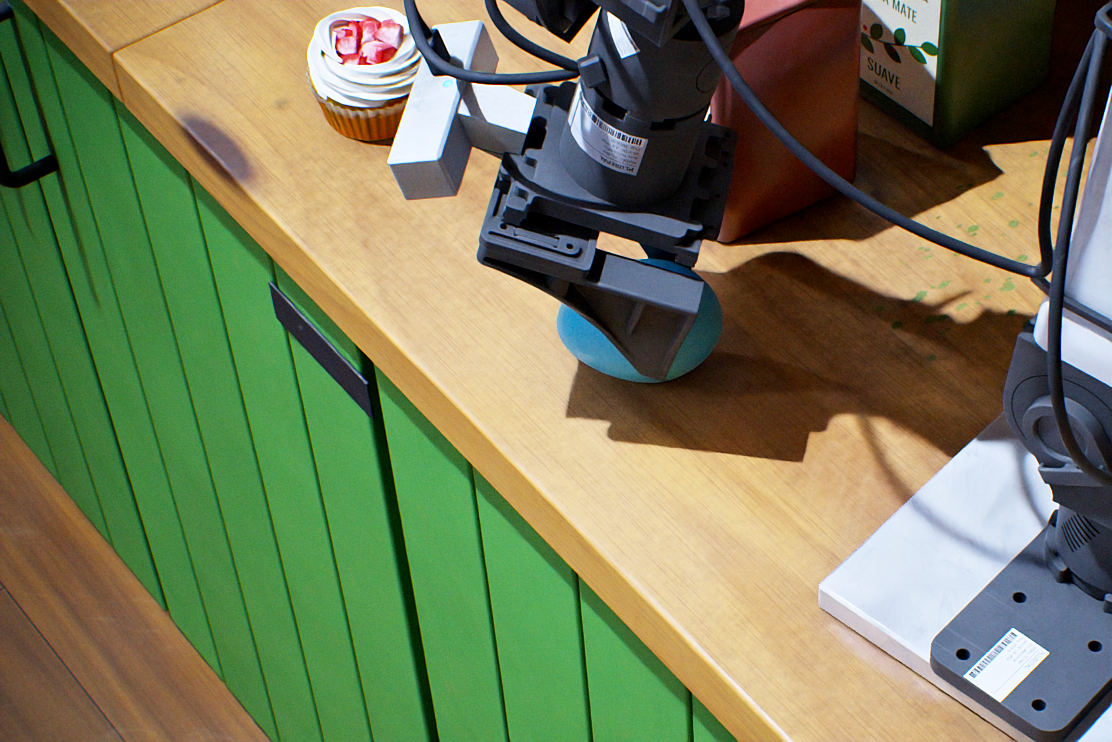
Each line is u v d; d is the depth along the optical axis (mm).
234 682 2053
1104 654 1090
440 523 1410
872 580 1130
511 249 1109
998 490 1162
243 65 1383
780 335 1249
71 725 2190
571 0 1065
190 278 1566
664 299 1122
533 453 1202
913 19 1284
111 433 1962
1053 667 1086
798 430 1209
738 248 1288
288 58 1386
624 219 1112
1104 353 996
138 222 1598
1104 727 1078
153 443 1865
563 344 1247
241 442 1663
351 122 1331
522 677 1429
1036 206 1305
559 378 1232
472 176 1324
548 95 1145
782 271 1277
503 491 1229
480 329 1254
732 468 1194
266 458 1633
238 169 1330
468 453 1243
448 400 1228
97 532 2326
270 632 1865
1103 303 985
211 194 1371
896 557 1138
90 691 2212
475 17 1406
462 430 1233
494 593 1394
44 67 1593
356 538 1557
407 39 1325
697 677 1142
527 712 1454
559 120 1137
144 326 1716
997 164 1325
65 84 1574
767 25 1194
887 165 1326
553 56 1058
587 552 1177
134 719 2193
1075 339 1000
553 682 1388
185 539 1945
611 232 1118
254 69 1380
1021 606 1107
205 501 1825
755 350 1243
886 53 1318
